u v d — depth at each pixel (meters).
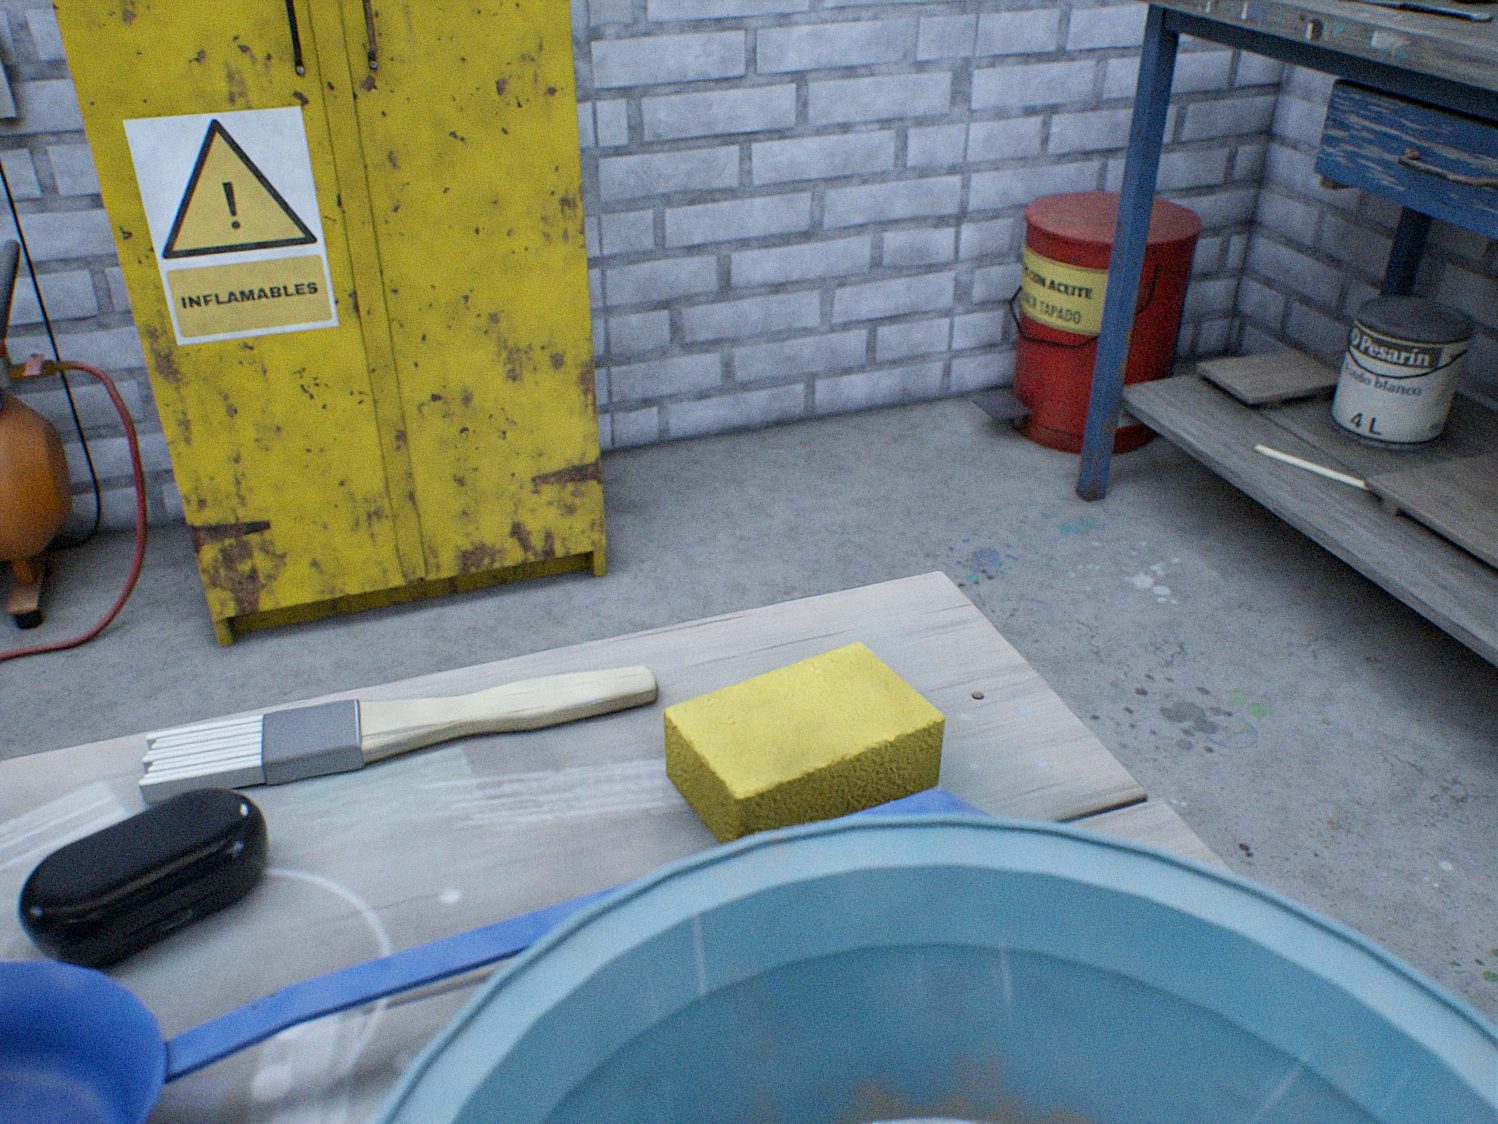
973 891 0.320
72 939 0.391
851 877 0.317
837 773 0.444
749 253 2.371
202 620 2.000
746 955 0.314
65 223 1.966
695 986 0.309
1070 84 2.424
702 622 0.567
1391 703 1.816
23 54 1.845
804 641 0.555
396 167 1.663
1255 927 0.300
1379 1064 0.281
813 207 2.373
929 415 2.614
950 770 0.484
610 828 0.458
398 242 1.710
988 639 0.556
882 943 0.323
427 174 1.680
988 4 2.295
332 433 1.808
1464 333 1.942
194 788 0.469
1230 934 0.301
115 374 2.102
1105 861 0.316
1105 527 2.232
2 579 2.102
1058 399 2.429
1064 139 2.476
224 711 1.809
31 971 0.361
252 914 0.425
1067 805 0.468
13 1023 0.363
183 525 2.248
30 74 1.860
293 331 1.721
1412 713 1.797
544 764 0.487
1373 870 1.544
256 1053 0.379
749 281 2.398
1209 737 1.754
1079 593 2.057
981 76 2.354
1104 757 0.490
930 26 2.275
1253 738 1.752
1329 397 2.201
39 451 1.891
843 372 2.569
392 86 1.614
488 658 1.913
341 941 0.415
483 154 1.691
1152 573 2.106
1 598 2.055
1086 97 2.448
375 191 1.668
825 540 2.198
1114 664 1.896
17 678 1.876
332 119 1.605
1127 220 2.048
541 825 0.460
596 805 0.469
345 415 1.802
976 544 2.185
